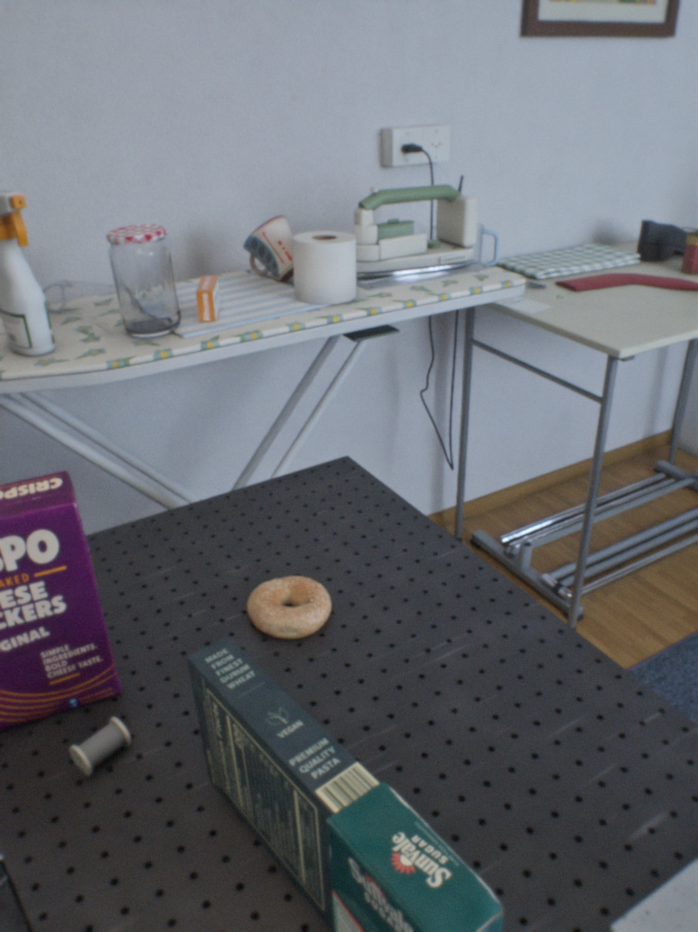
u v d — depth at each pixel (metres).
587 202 1.960
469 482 2.178
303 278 1.223
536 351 2.094
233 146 1.443
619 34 1.756
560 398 2.227
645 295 1.620
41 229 1.333
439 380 1.958
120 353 1.066
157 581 0.842
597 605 1.871
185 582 0.839
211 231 1.492
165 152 1.385
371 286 1.318
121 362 1.041
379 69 1.524
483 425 2.110
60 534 0.591
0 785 0.606
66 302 1.299
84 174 1.331
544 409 2.211
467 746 0.631
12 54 1.198
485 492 2.232
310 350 1.724
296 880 0.521
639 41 1.825
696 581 1.941
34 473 1.515
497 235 1.698
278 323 1.162
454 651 0.732
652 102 1.929
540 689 0.685
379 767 0.615
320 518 0.946
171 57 1.321
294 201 1.553
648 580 1.951
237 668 0.531
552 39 1.698
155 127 1.357
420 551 0.879
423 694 0.684
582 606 1.815
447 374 1.963
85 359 1.049
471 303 1.308
